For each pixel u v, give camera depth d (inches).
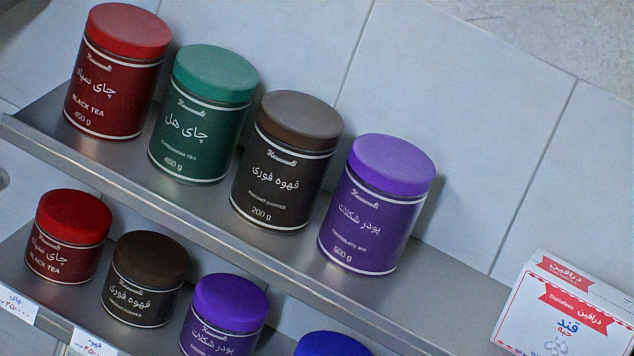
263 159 75.09
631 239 76.07
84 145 77.87
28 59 85.57
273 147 74.59
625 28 72.72
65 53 84.54
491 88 76.04
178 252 82.53
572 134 75.31
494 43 75.17
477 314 76.56
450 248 79.96
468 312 76.46
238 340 80.15
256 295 81.60
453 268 79.20
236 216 76.97
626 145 74.48
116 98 77.28
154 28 77.86
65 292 82.72
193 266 86.35
